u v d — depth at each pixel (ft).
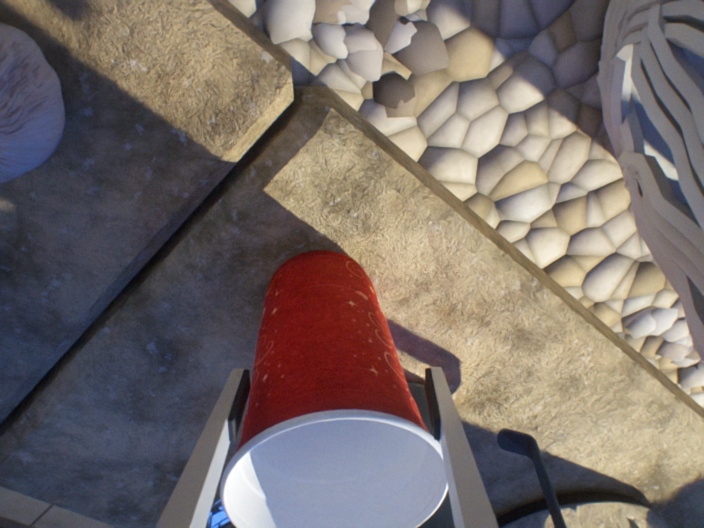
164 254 1.027
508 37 0.941
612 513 1.406
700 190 0.613
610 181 1.108
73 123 0.844
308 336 0.823
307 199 0.947
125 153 0.876
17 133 0.712
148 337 1.065
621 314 1.298
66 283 0.988
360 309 0.888
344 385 0.743
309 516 0.860
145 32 0.788
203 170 0.904
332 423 0.963
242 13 0.879
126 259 0.975
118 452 1.221
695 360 1.398
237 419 0.705
